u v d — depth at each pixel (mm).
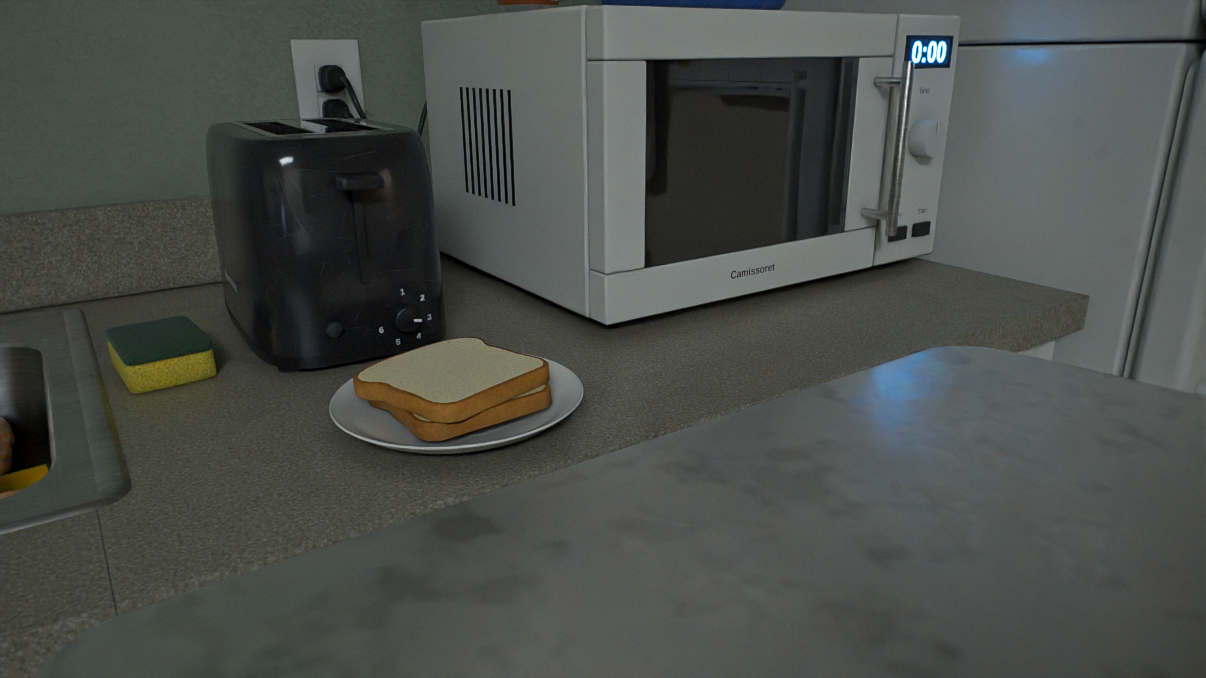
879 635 282
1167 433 429
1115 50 845
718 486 381
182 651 278
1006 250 983
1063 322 865
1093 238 898
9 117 832
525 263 861
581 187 744
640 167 728
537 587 310
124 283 911
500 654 275
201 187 947
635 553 330
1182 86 814
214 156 727
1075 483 381
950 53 927
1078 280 920
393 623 291
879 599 301
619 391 643
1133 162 851
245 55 937
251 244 657
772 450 415
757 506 364
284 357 674
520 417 584
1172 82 809
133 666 271
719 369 686
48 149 857
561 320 817
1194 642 278
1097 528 344
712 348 735
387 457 541
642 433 572
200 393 647
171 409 618
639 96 707
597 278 750
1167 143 828
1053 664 268
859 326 791
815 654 274
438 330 735
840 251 911
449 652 276
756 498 370
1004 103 951
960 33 979
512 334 777
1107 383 495
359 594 307
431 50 954
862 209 912
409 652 276
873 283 937
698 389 646
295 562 326
